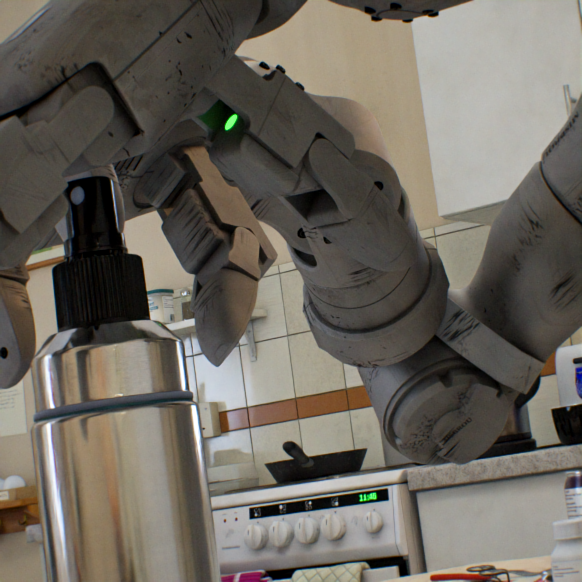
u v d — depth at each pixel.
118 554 0.424
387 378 0.745
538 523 2.905
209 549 0.440
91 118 0.394
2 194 0.379
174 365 0.444
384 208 0.486
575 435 2.882
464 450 0.755
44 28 0.417
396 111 3.750
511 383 0.742
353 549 3.050
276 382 3.909
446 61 3.344
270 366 3.920
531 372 0.752
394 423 0.742
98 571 0.424
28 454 4.369
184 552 0.430
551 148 0.724
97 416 0.428
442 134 3.345
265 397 3.926
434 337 0.743
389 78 3.763
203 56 0.417
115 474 0.426
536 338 0.740
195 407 0.447
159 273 4.131
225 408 3.993
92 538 0.425
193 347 4.053
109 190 0.457
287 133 0.465
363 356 0.715
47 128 0.387
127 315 0.445
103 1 0.407
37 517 4.224
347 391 3.796
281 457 3.896
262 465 3.926
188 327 3.907
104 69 0.397
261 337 3.938
